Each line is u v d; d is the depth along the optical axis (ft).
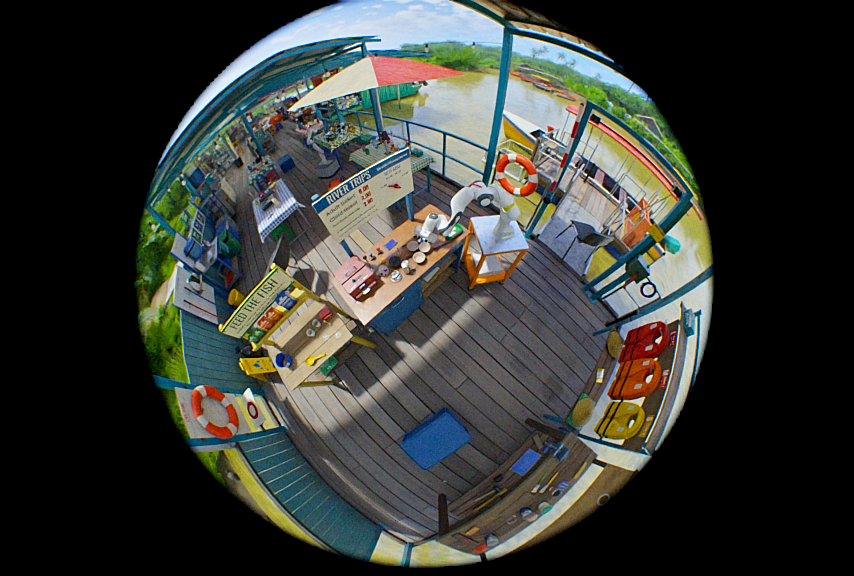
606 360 4.827
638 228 7.089
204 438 1.517
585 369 5.965
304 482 3.483
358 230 9.500
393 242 5.615
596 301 7.213
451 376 6.483
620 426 2.215
